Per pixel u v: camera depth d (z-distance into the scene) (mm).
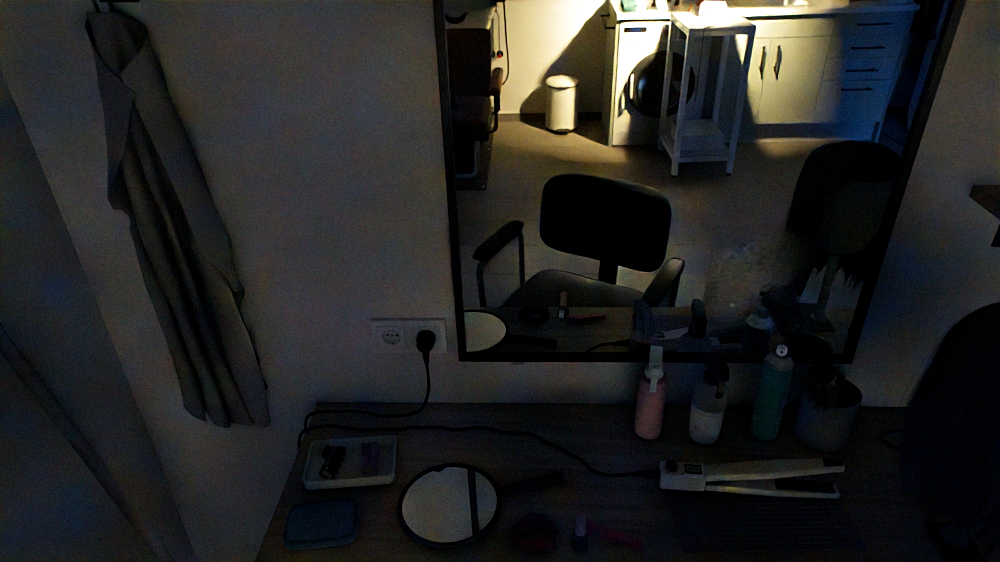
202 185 1207
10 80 1177
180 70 1156
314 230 1304
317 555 1192
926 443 1062
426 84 1152
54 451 1290
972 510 1037
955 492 1045
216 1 1097
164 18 1114
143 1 1102
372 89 1160
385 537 1218
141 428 1567
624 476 1322
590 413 1471
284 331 1431
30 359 1229
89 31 1078
